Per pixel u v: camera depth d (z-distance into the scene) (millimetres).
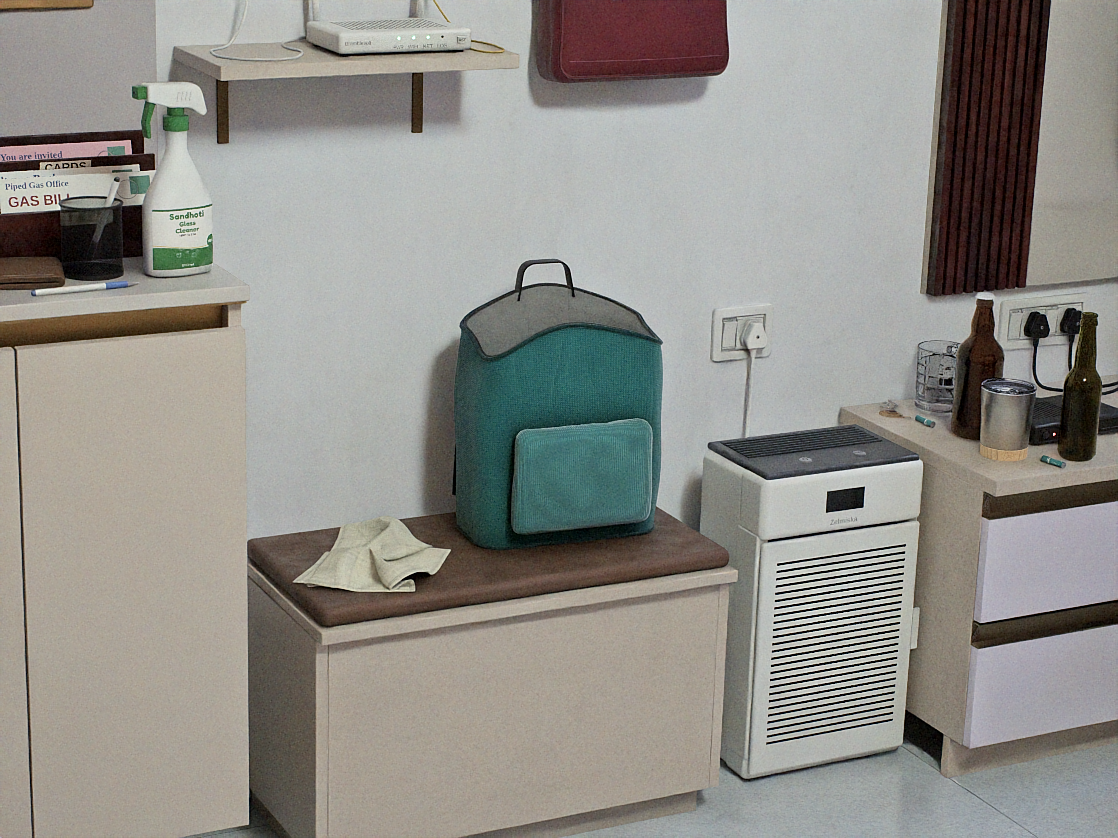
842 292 3954
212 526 3129
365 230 3531
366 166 3505
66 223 3045
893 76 3884
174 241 3070
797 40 3783
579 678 3489
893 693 3857
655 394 3534
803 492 3669
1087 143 4075
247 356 3500
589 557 3486
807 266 3908
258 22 3370
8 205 3136
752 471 3675
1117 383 4163
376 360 3597
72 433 3007
